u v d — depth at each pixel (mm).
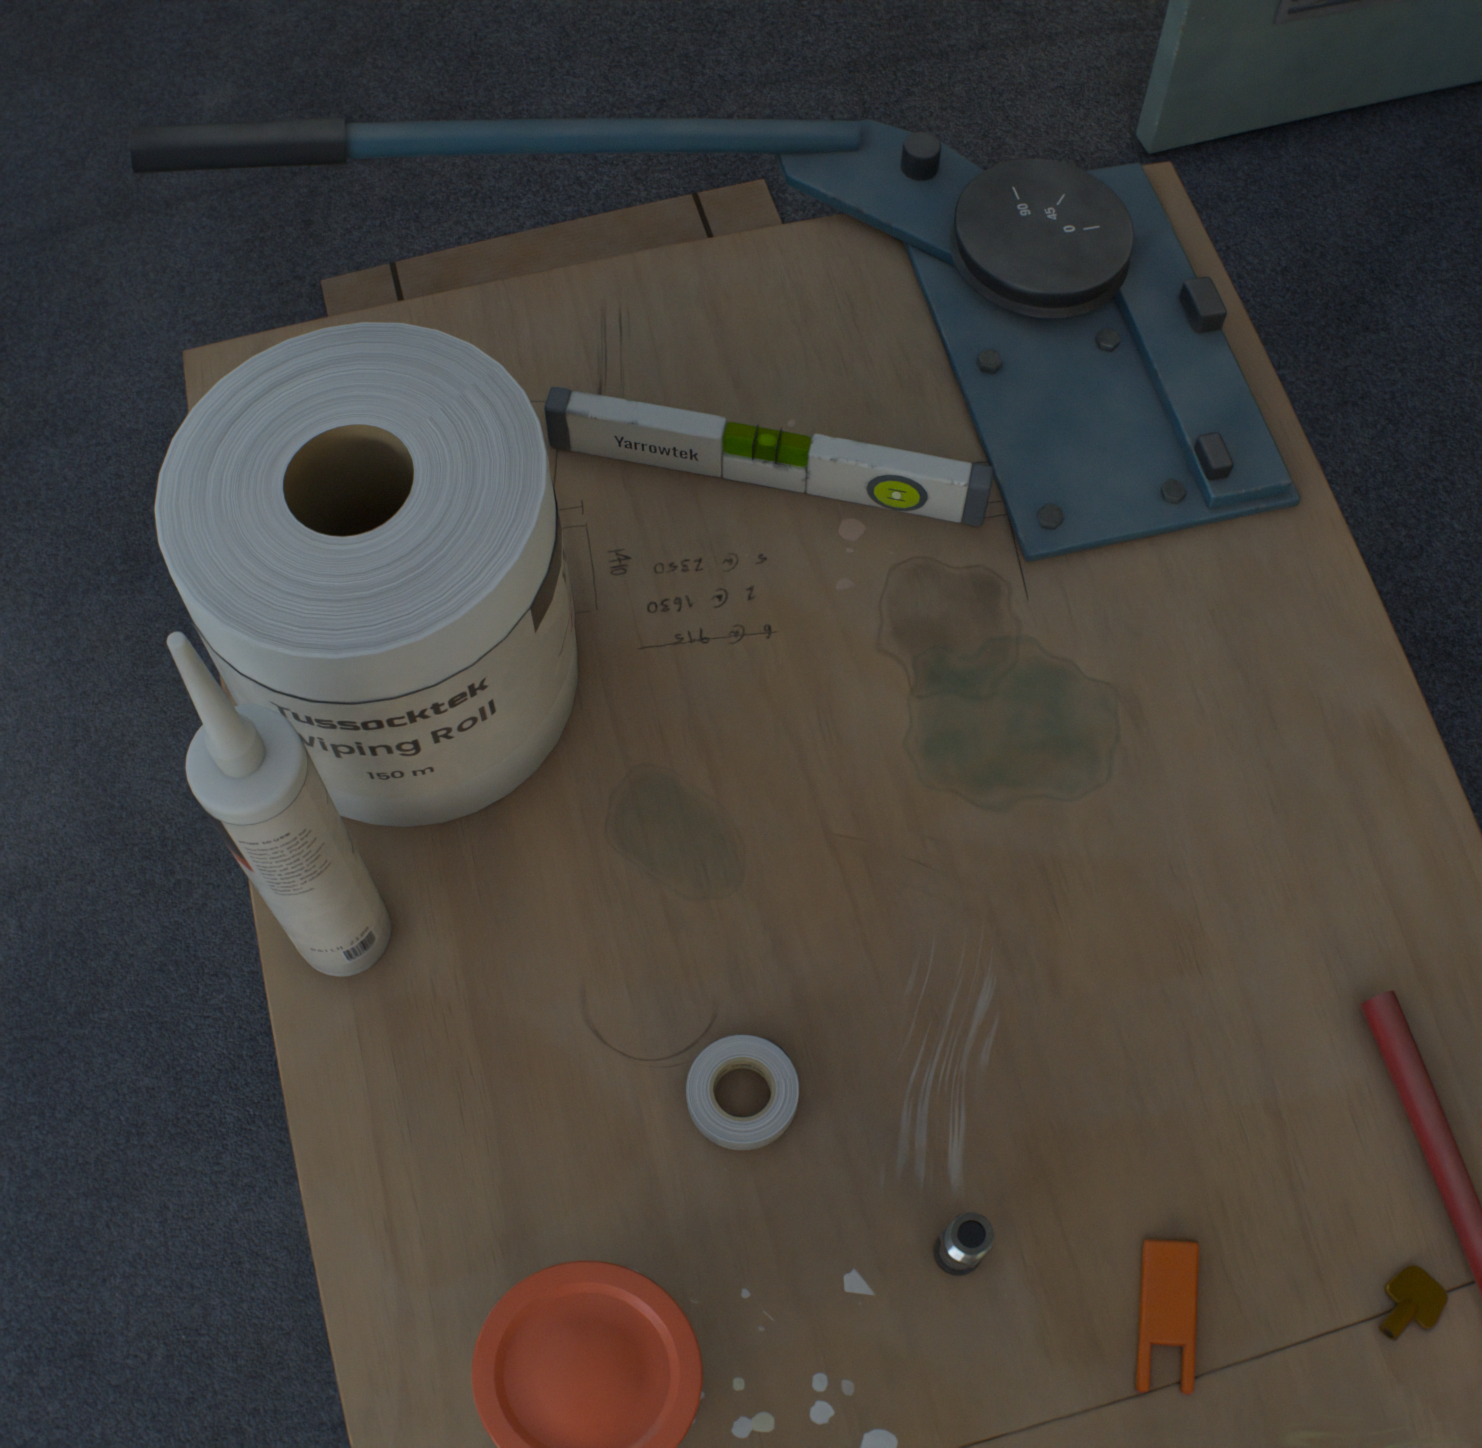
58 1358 1647
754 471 1004
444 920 905
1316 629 984
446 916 906
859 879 918
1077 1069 876
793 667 969
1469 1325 820
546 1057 876
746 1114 865
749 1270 833
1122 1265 835
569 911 909
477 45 2389
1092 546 999
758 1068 866
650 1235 840
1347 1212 845
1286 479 1001
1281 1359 815
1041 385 1041
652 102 2341
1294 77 2249
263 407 809
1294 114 2323
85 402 2127
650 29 2403
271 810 707
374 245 2231
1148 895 916
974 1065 877
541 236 2229
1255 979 897
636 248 2221
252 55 2384
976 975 897
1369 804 939
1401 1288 823
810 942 903
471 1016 884
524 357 1054
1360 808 938
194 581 770
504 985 891
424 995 888
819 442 982
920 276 1075
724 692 962
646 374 1050
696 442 990
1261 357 1063
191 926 1843
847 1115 866
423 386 814
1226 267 2236
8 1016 1796
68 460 2090
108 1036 1790
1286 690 967
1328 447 2119
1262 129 2345
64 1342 1654
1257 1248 838
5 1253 1689
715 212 2248
